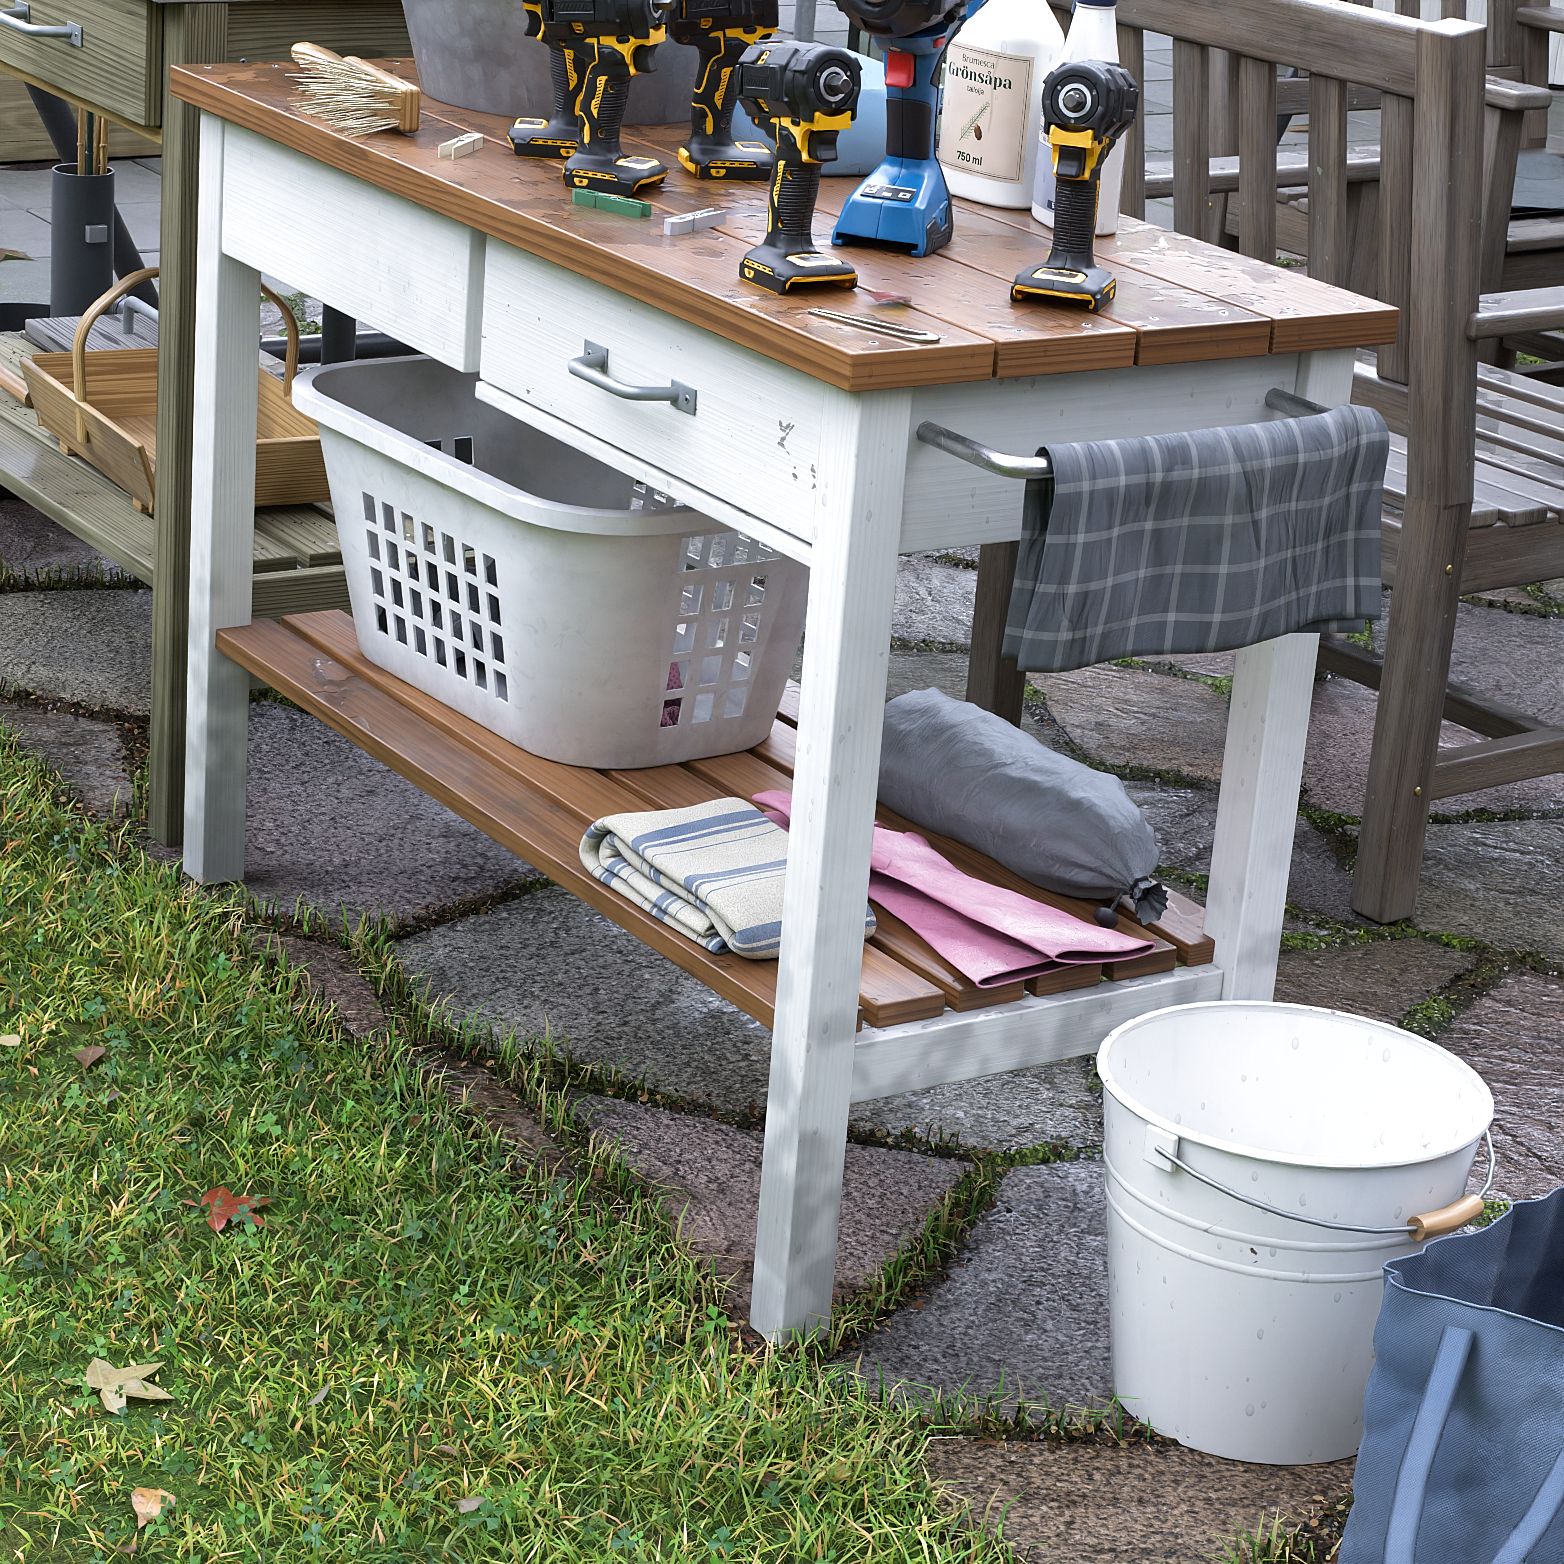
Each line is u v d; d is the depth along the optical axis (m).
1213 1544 2.685
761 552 3.475
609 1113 3.277
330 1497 2.657
